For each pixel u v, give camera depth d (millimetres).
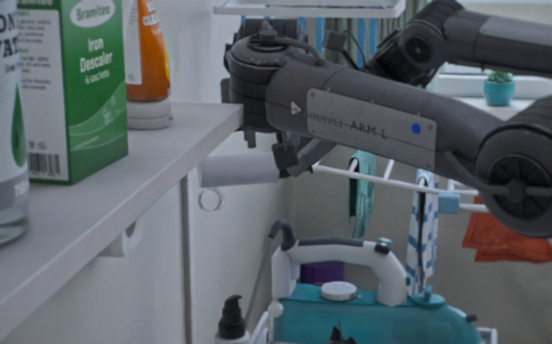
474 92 2476
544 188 698
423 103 790
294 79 859
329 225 2539
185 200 1531
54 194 602
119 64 675
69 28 604
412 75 1270
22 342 1001
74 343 1136
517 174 713
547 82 2434
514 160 712
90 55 632
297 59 874
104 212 566
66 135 613
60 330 1094
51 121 613
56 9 593
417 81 1279
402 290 1281
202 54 1612
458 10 1213
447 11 1213
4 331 441
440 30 1194
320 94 842
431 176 1979
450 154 765
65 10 597
